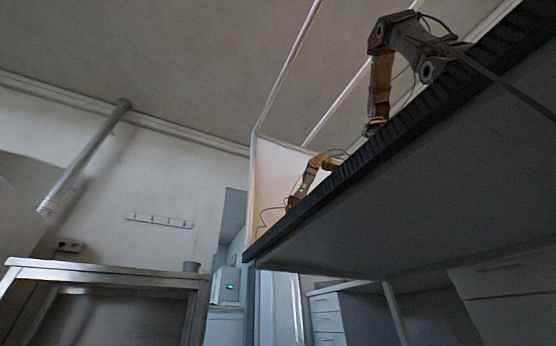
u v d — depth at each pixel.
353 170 0.395
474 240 0.752
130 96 2.358
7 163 1.719
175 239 1.924
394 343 1.720
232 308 3.561
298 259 0.950
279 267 0.991
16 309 1.295
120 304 1.509
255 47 1.952
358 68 2.113
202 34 1.864
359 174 0.394
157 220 1.939
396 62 2.067
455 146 0.362
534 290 0.816
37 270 1.011
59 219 1.648
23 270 0.991
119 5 1.695
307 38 1.893
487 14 1.753
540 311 0.791
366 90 2.309
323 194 0.468
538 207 0.548
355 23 1.801
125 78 2.188
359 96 2.368
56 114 2.144
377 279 1.206
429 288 1.693
